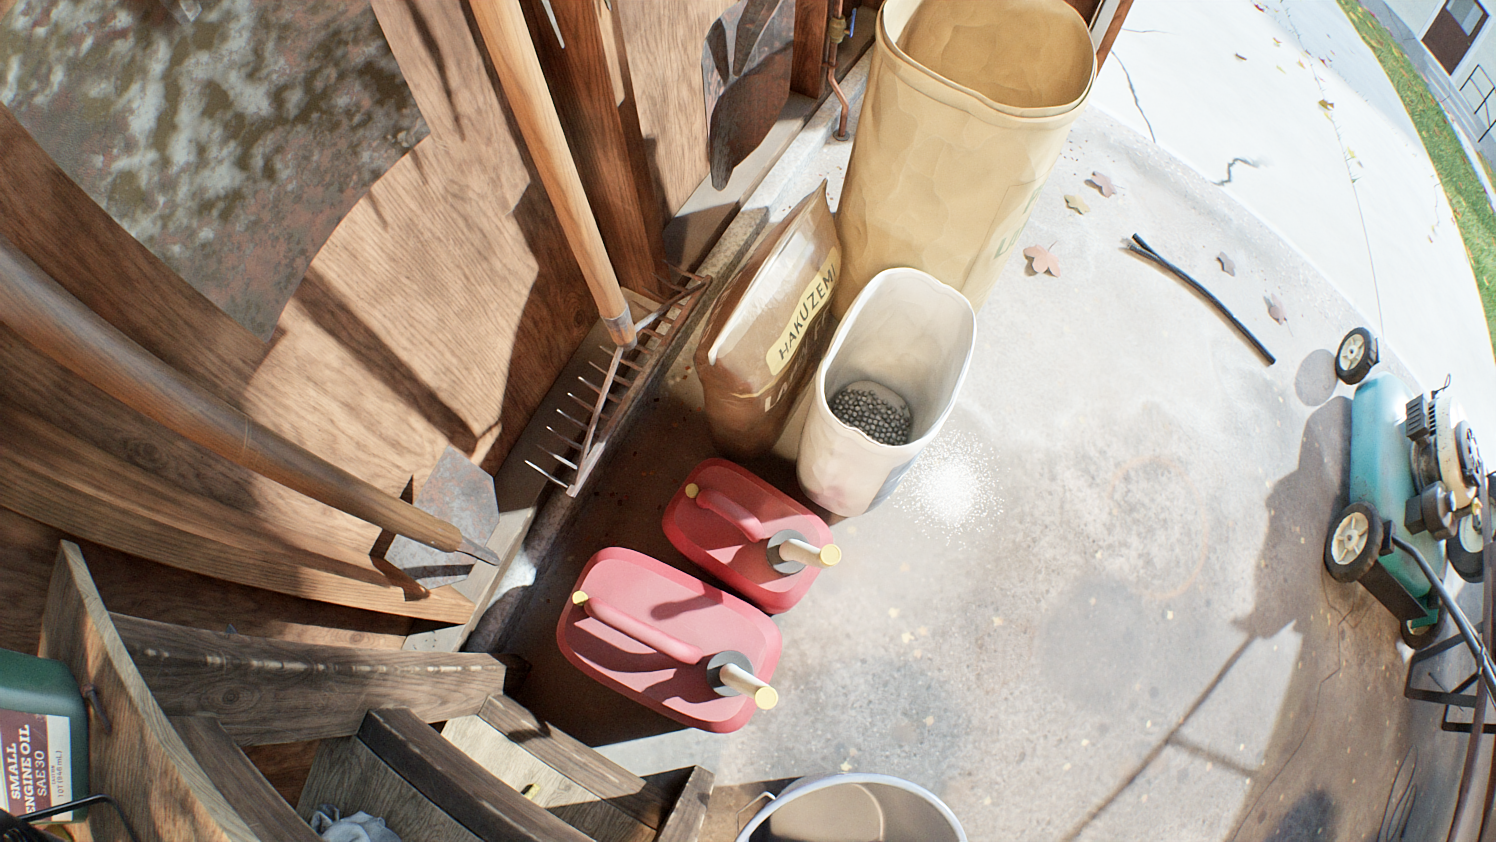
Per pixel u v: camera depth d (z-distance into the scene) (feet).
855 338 3.040
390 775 1.564
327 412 1.744
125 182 0.449
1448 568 3.065
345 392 1.794
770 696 1.940
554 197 1.460
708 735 3.017
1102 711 2.997
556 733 2.713
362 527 2.178
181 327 1.025
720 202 3.593
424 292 1.963
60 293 0.374
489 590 2.953
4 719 0.252
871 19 4.256
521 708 2.765
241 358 1.284
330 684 1.390
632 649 2.508
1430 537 2.568
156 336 0.950
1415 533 2.554
